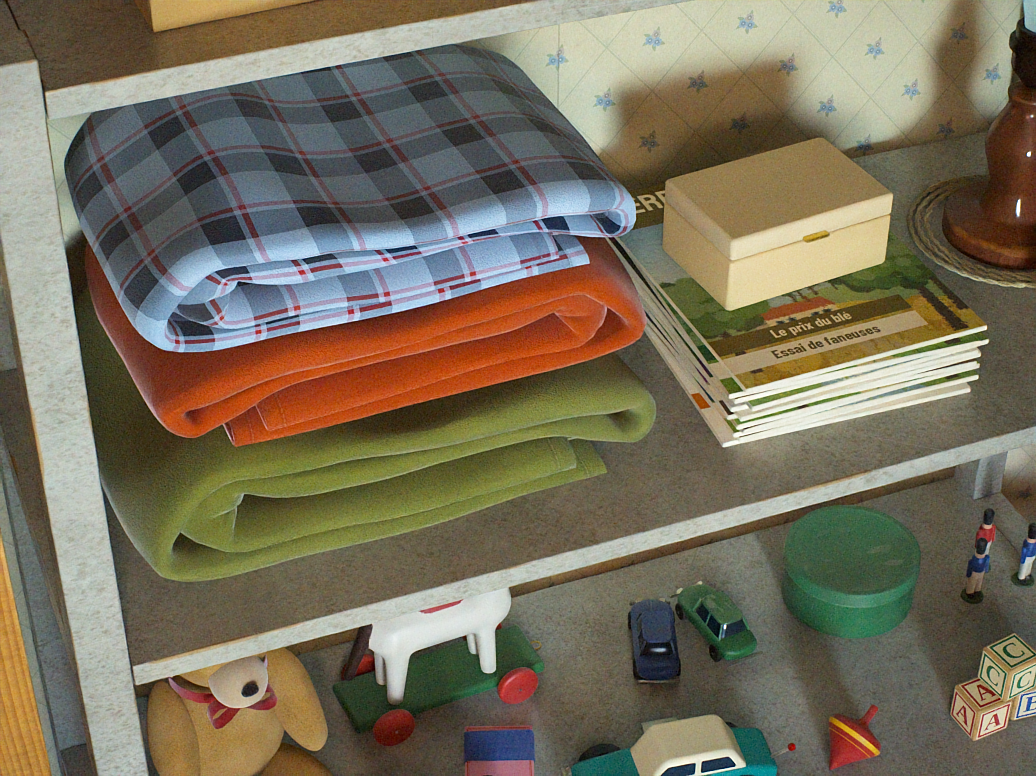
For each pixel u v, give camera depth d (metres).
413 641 1.814
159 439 1.400
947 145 1.873
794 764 1.836
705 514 1.458
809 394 1.510
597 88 1.729
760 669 1.932
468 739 1.853
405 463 1.418
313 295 1.312
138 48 1.116
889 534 1.999
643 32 1.713
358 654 1.821
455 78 1.467
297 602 1.385
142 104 1.416
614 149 1.772
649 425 1.484
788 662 1.940
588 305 1.418
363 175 1.370
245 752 1.748
